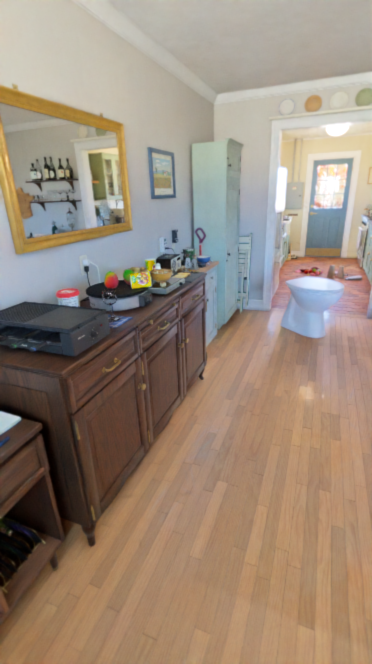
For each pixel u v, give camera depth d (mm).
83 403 1290
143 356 1712
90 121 1887
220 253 3522
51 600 1318
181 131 3071
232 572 1390
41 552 1335
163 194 2836
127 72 2203
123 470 1658
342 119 3407
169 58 2607
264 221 4042
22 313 1397
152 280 2151
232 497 1732
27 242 1568
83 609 1285
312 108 3454
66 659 1147
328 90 3375
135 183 2437
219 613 1257
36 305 1496
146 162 2550
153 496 1756
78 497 1399
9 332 1362
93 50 1883
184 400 2563
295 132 6320
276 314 4271
